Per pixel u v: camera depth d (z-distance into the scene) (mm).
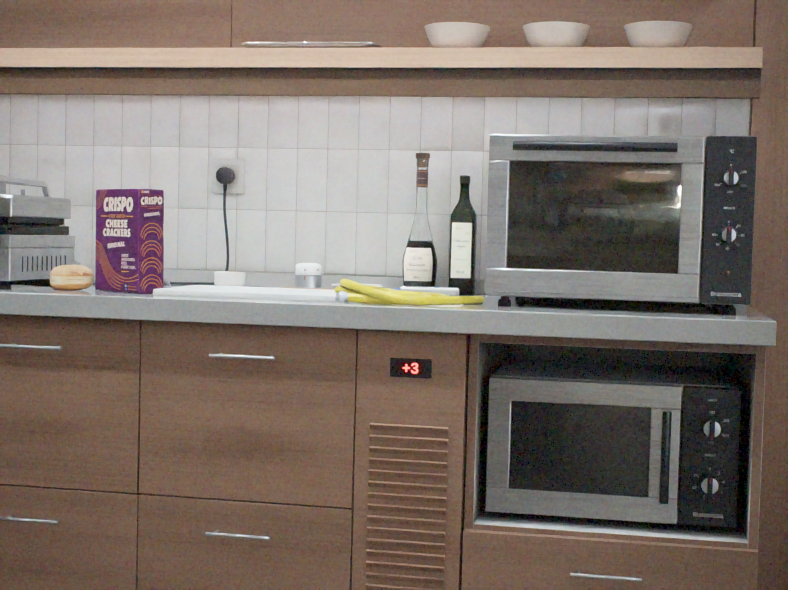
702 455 2337
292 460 2421
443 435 2362
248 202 3059
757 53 2577
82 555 2513
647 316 2263
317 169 3022
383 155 2990
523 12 2911
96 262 2658
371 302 2411
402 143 2980
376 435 2384
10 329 2521
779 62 2802
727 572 2274
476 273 2963
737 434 2323
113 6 3100
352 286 2428
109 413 2488
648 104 2874
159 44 3082
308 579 2426
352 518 2412
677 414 2342
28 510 2531
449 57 2698
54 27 3132
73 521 2513
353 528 2404
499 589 2355
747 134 2834
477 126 2945
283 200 3042
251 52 2781
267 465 2431
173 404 2462
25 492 2531
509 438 2405
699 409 2334
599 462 2382
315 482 2414
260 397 2427
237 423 2439
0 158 3178
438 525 2371
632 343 2308
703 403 2333
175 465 2467
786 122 2805
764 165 2818
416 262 2874
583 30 2732
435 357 2359
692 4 2838
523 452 2409
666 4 2849
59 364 2504
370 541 2394
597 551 2317
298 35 3015
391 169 2990
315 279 2921
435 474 2364
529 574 2343
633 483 2372
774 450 2842
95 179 3134
